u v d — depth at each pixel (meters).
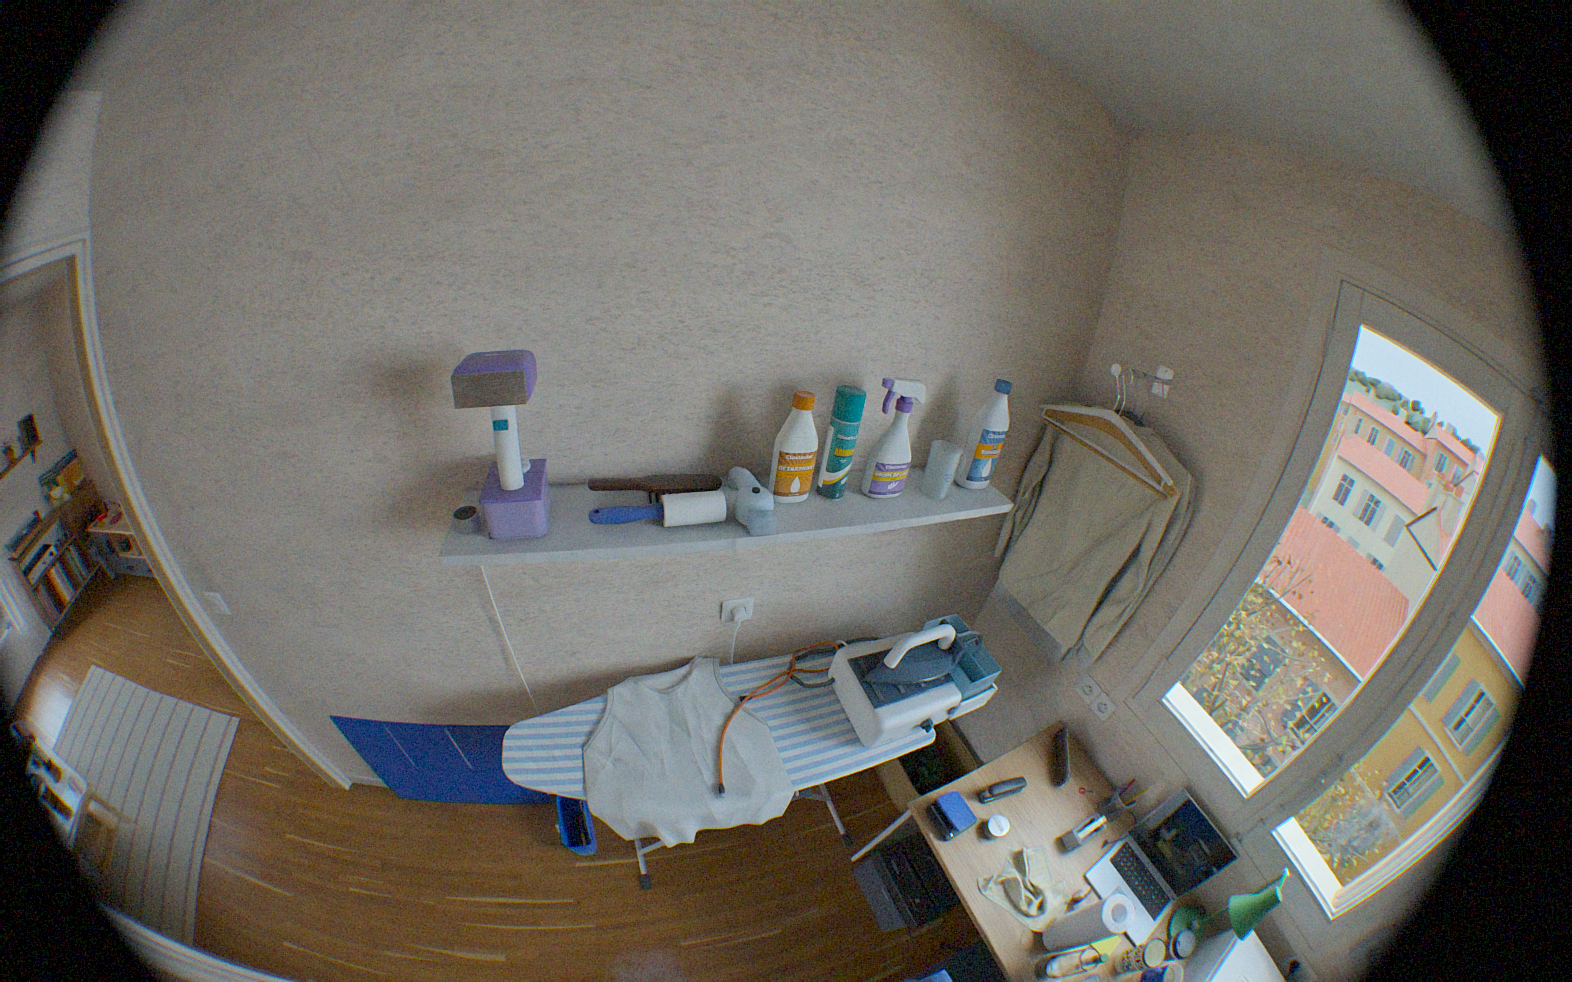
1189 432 0.784
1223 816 0.483
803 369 0.829
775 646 1.221
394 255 0.501
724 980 0.803
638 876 1.125
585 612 0.953
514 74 0.432
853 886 1.157
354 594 0.732
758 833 1.350
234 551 0.558
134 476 0.333
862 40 0.539
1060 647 1.090
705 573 1.001
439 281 0.551
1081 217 0.838
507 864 1.030
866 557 1.147
